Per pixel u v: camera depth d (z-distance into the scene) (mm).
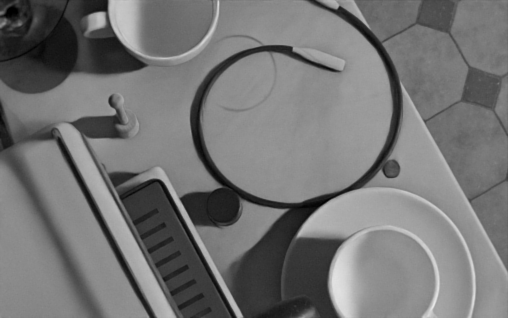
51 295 777
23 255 780
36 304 776
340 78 1136
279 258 1111
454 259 1095
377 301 1092
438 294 1096
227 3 1147
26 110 1132
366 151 1126
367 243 1087
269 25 1144
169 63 1083
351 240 1052
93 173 793
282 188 1121
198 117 1125
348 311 1082
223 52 1140
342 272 1088
